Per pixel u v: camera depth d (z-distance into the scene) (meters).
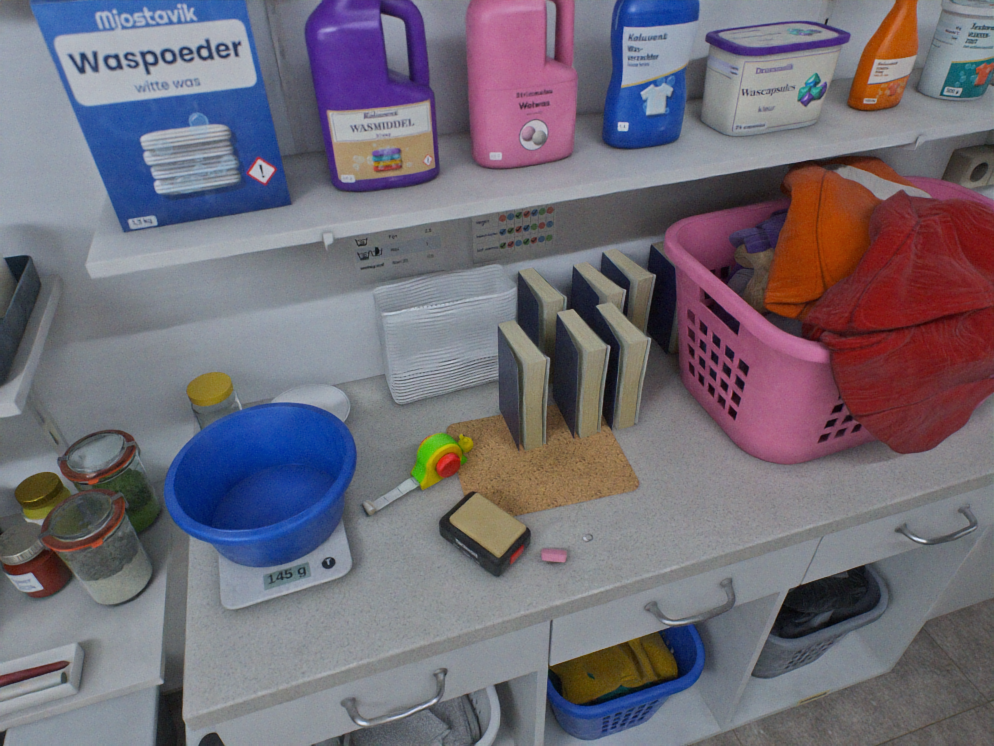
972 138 1.340
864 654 1.639
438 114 0.991
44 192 0.896
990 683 1.677
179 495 0.884
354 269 1.101
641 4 0.819
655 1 0.818
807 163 0.992
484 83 0.820
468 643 0.866
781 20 1.066
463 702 1.428
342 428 0.956
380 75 0.762
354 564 0.928
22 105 0.831
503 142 0.863
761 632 1.259
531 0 0.775
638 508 0.991
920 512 1.096
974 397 0.906
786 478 1.028
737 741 1.585
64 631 0.998
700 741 1.587
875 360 0.820
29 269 0.880
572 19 0.826
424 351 1.124
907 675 1.697
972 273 0.814
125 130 0.714
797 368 0.890
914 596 1.478
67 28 0.647
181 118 0.725
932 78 1.053
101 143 0.714
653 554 0.929
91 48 0.662
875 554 1.142
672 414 1.143
